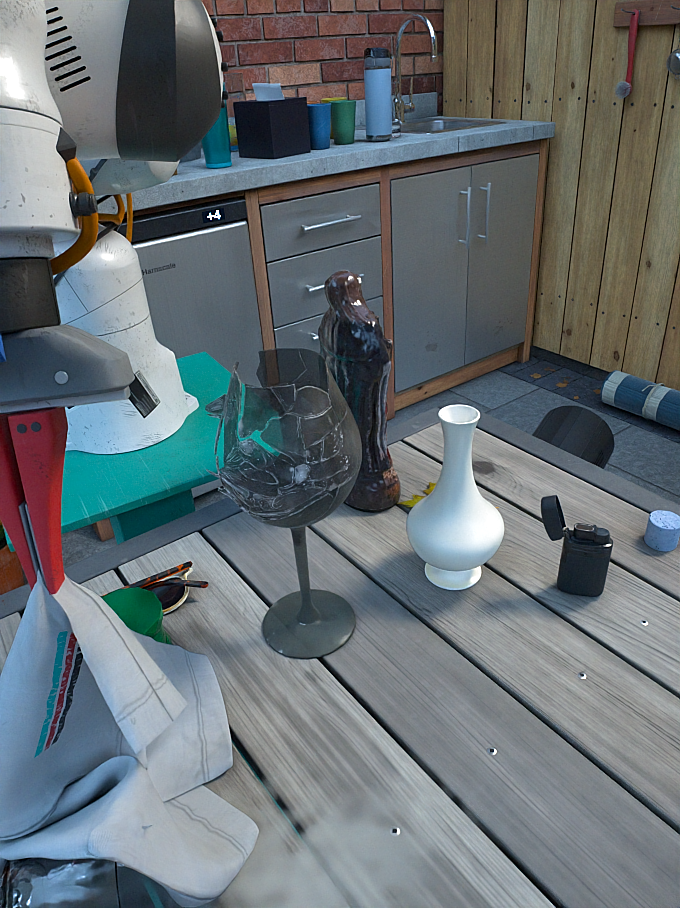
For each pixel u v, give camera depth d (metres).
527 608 0.564
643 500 0.684
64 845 0.319
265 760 0.456
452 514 0.549
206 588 0.611
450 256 2.256
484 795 0.425
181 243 1.639
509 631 0.544
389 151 1.906
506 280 2.479
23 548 0.308
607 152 2.207
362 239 2.021
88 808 0.344
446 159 2.081
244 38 2.132
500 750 0.452
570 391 2.508
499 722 0.471
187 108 0.343
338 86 2.402
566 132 2.303
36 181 0.260
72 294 0.688
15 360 0.278
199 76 0.339
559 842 0.395
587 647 0.524
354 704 0.492
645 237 2.208
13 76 0.251
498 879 0.379
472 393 2.542
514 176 2.288
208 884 0.354
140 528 0.849
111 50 0.317
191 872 0.347
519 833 0.402
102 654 0.330
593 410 2.371
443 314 2.348
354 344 0.610
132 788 0.344
